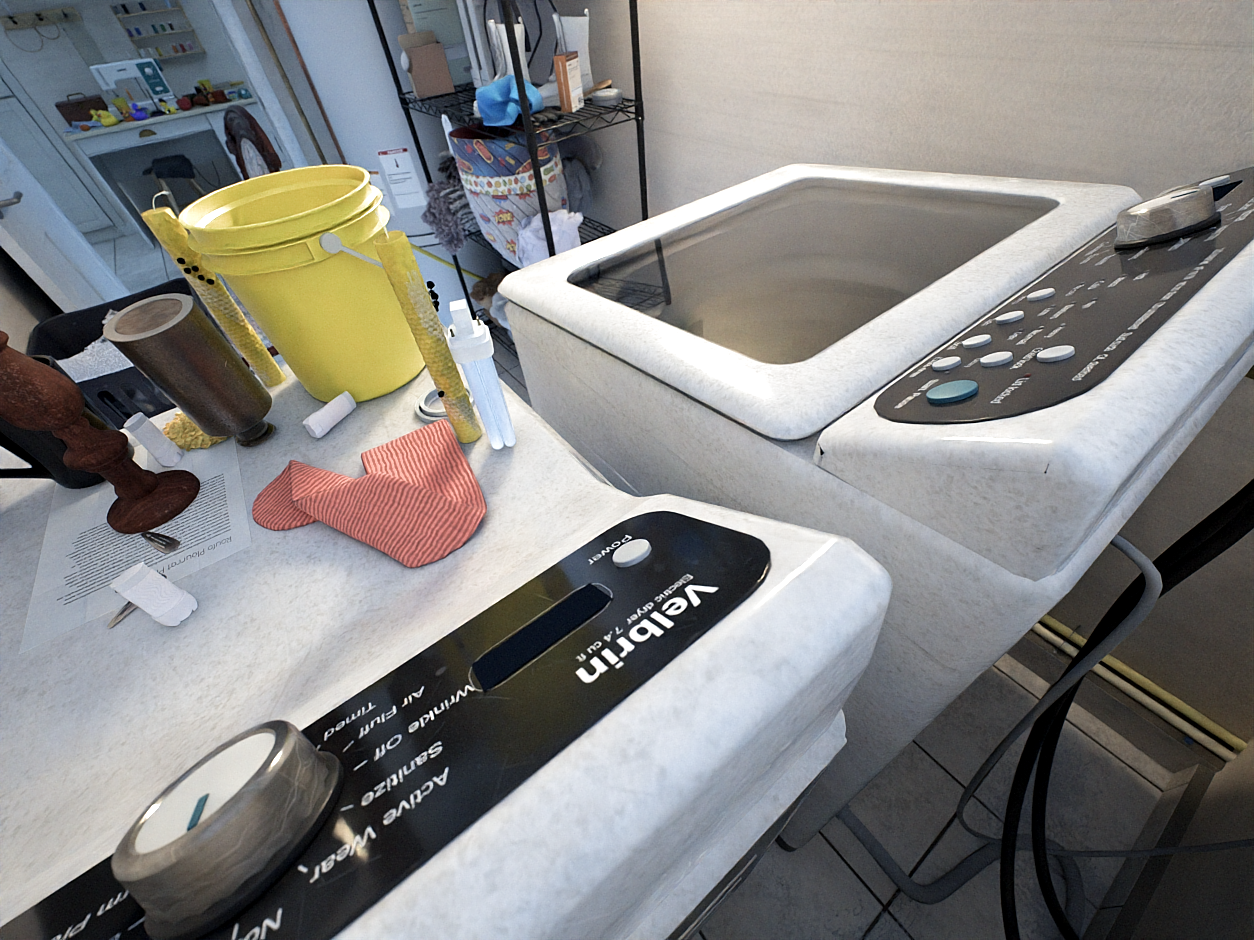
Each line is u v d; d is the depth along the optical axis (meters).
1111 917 0.884
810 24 0.986
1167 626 0.998
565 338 0.640
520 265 1.540
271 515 0.464
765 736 0.192
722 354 0.489
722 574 0.229
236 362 0.488
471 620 0.289
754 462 0.437
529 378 0.826
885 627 0.406
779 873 1.013
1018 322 0.416
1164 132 0.695
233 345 1.903
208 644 0.383
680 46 1.243
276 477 0.506
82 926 0.191
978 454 0.283
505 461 0.494
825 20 0.961
